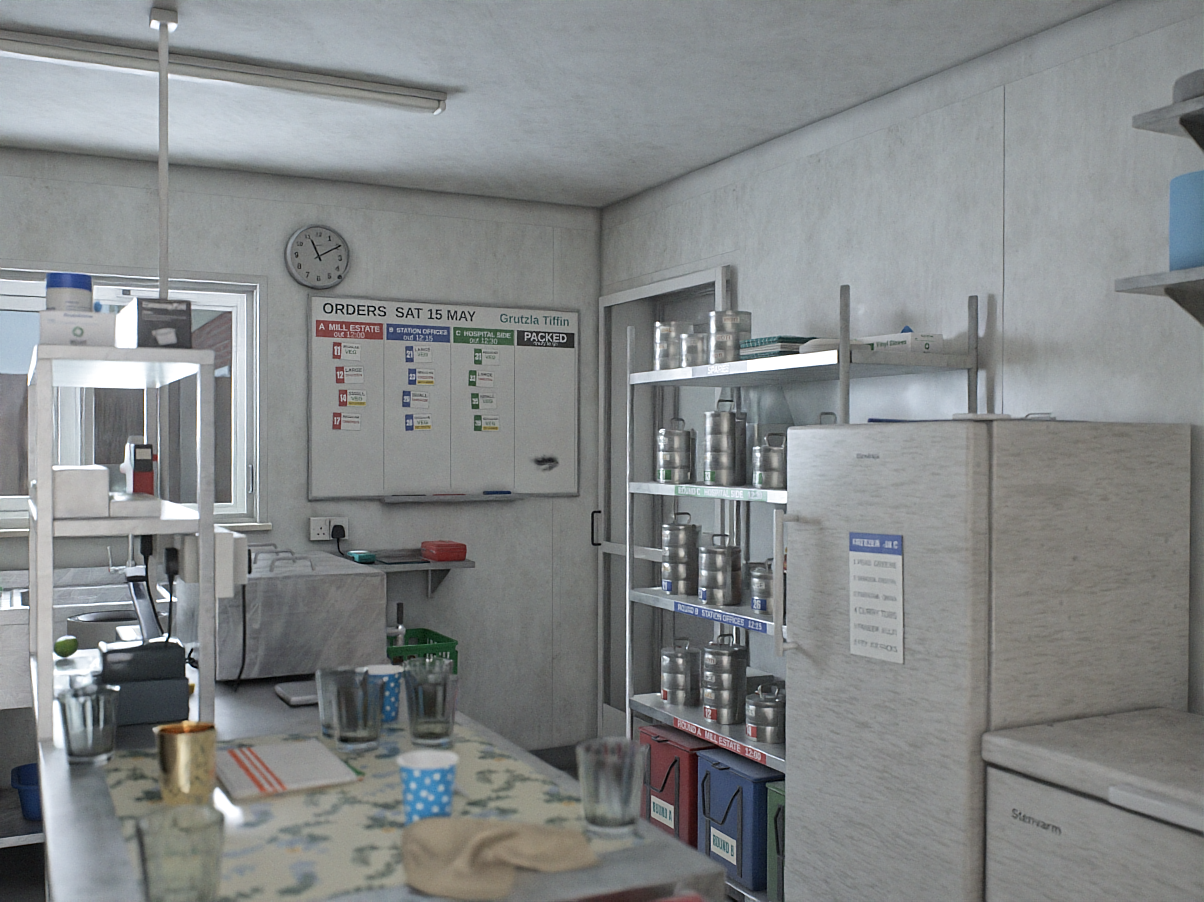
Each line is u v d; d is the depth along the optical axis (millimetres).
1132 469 2459
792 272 3885
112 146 4095
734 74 3291
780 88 3418
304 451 4580
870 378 3535
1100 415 2789
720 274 4189
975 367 3105
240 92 3469
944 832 2318
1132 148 2706
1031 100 2974
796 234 3865
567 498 5089
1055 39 2906
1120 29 2736
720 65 3214
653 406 5154
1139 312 2691
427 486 4794
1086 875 2038
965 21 2875
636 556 4756
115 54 3067
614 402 5068
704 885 1340
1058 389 2901
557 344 5047
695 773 3643
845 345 2914
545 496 5042
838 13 2826
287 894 1264
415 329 4764
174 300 2059
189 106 3612
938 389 3276
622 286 4965
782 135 3931
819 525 2675
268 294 4512
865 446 2530
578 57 3152
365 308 4670
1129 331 2716
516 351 4962
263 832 1468
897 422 2541
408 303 4749
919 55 3126
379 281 4706
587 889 1285
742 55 3132
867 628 2522
